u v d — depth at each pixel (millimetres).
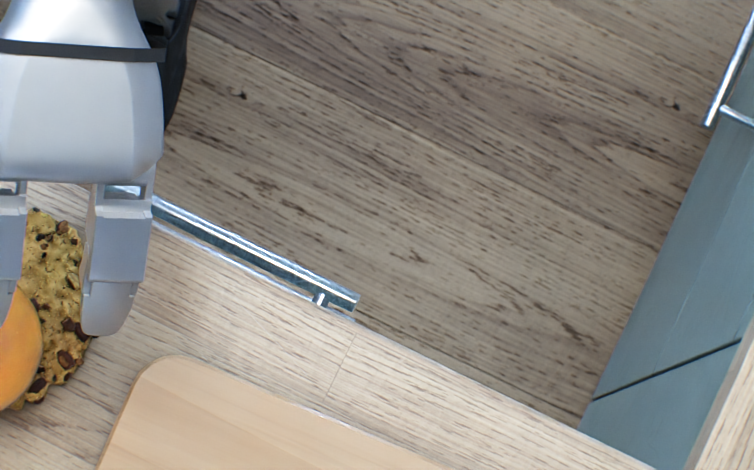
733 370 1060
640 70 2001
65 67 826
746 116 1596
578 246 1972
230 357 1034
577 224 1975
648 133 1992
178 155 1971
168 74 1950
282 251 1960
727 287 1342
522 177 1980
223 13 1994
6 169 829
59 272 1024
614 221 1977
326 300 1149
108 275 874
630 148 1989
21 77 821
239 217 1964
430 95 1989
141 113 842
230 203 1965
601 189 1981
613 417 1617
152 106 845
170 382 1019
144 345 1033
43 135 829
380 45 1995
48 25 821
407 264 1963
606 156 1987
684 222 1782
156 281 1038
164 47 853
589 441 1034
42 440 1023
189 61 1986
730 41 2010
